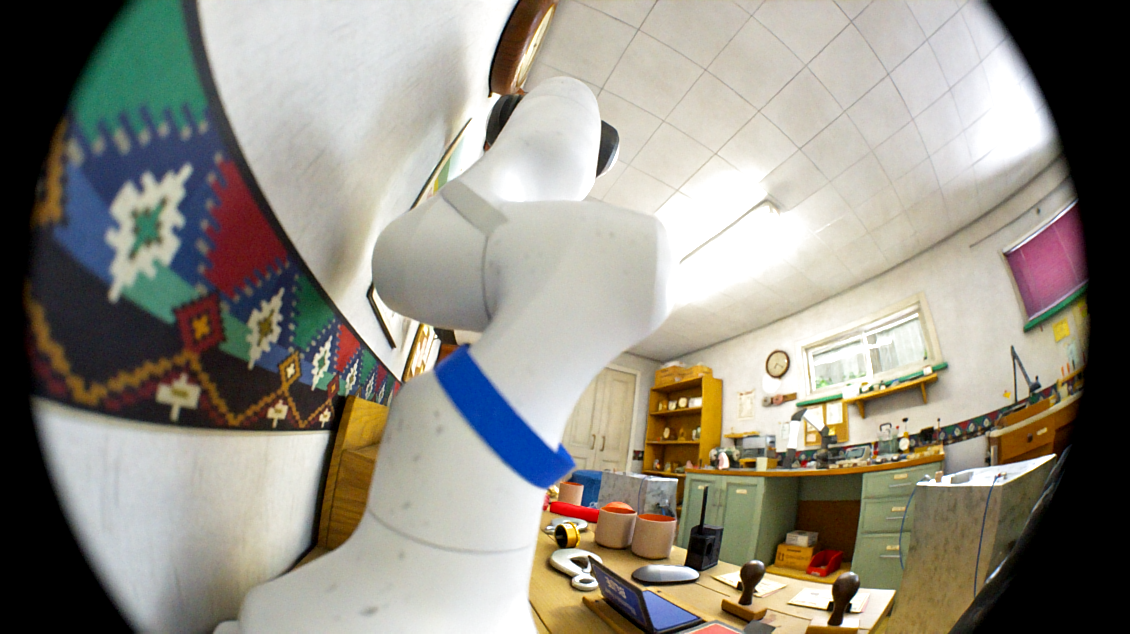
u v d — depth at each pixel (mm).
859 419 1426
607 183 1532
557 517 716
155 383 51
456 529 119
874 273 1532
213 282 86
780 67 738
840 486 1333
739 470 1793
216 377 96
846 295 1800
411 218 218
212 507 78
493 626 101
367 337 372
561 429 180
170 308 60
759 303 2273
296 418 199
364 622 71
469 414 141
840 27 466
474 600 103
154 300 50
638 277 176
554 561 369
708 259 1856
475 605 102
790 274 1844
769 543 1382
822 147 963
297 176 129
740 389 2651
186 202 57
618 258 176
